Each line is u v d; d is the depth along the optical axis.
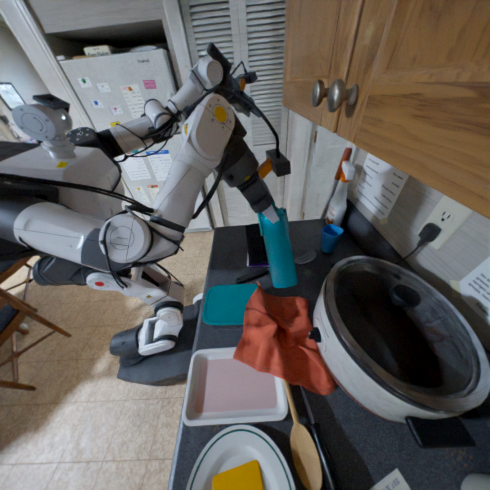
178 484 0.323
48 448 1.013
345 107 0.219
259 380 0.423
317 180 1.766
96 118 1.496
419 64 0.134
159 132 0.663
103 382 1.227
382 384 0.281
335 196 0.756
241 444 0.343
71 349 1.408
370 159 0.647
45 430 1.070
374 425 0.358
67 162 0.452
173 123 0.681
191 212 0.342
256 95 1.499
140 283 0.748
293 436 0.349
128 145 0.678
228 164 0.366
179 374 1.087
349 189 0.800
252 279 0.646
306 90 0.347
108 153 0.655
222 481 0.317
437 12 0.114
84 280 0.679
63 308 1.695
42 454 0.998
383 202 0.600
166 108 0.696
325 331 0.382
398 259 0.536
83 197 0.451
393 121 0.150
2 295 1.099
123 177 1.827
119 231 0.280
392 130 0.152
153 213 0.314
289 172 0.371
